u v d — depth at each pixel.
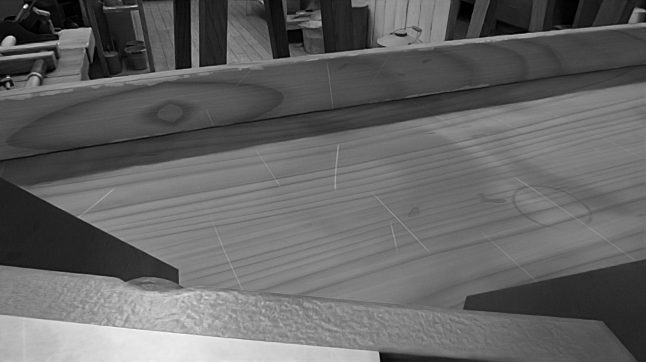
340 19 0.779
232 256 0.299
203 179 0.377
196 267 0.290
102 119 0.411
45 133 0.399
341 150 0.423
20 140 0.394
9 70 0.805
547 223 0.334
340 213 0.341
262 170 0.391
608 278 0.070
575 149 0.432
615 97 0.547
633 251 0.308
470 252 0.306
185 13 1.095
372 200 0.355
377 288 0.277
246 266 0.291
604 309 0.070
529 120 0.485
